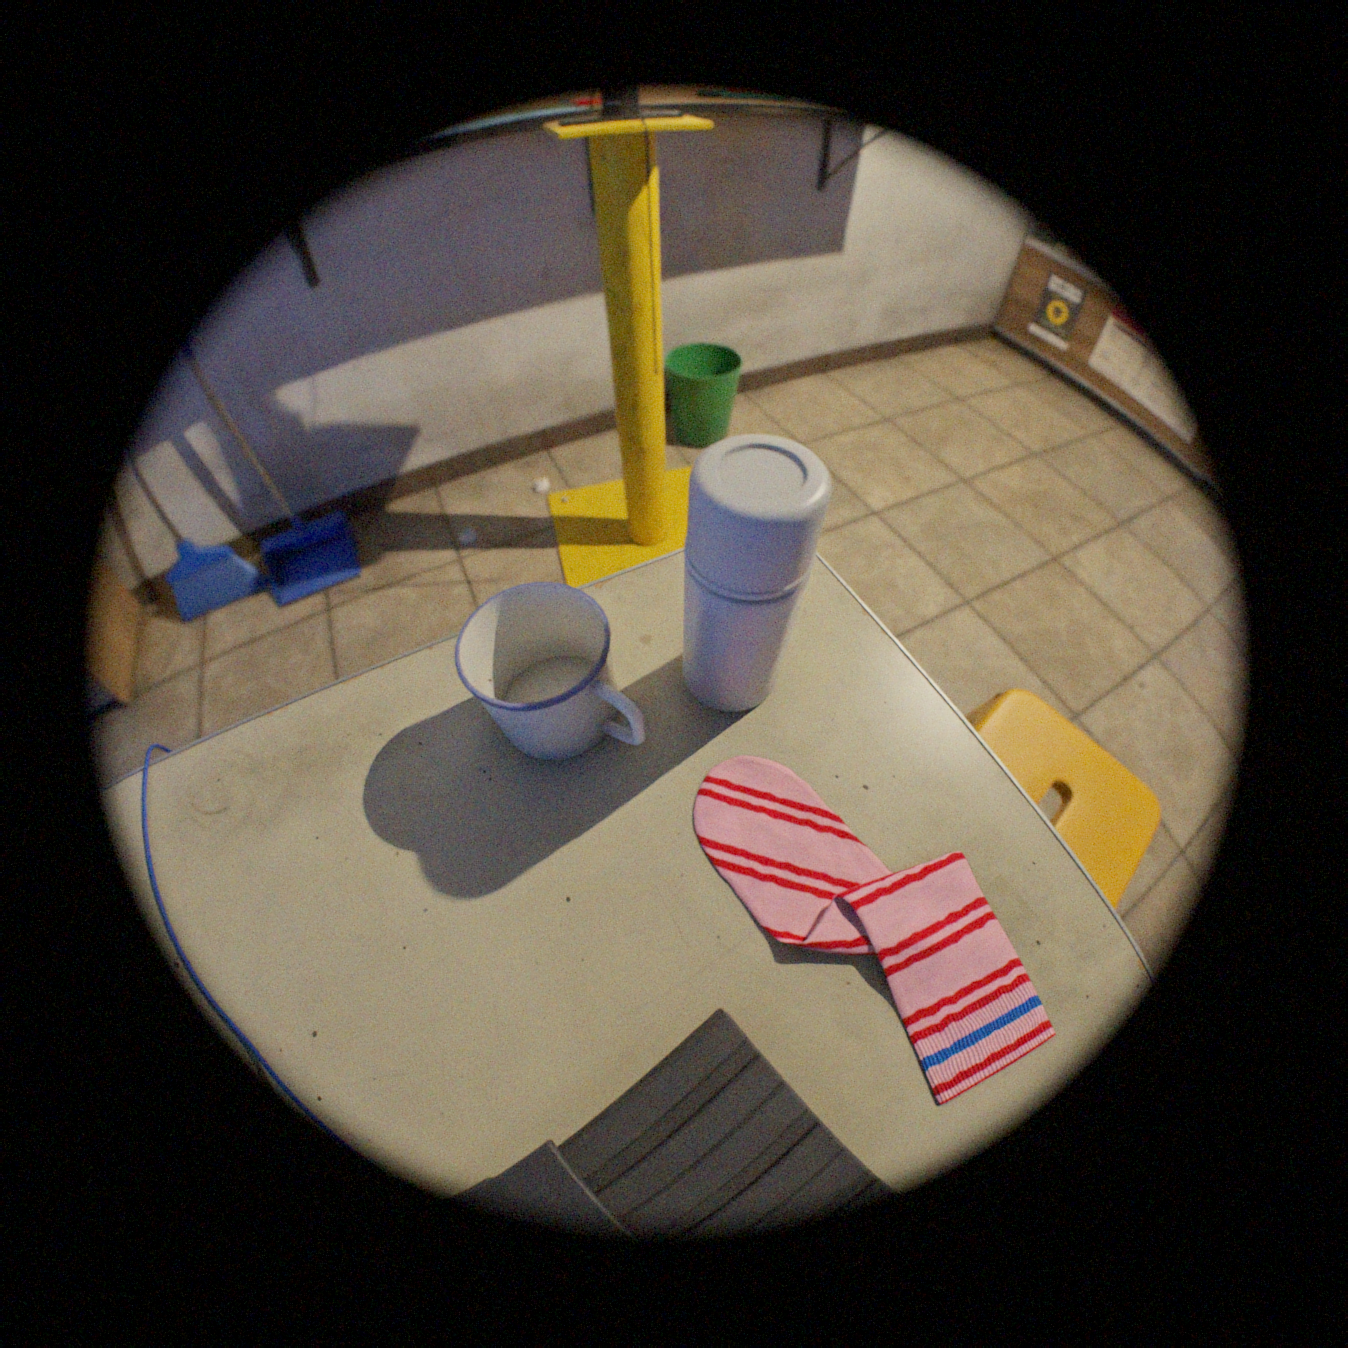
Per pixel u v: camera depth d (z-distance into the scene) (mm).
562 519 1524
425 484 1629
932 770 324
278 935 273
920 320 2000
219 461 1256
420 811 316
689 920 280
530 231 1202
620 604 405
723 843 301
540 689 360
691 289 1519
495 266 1234
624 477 1290
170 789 322
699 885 290
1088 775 610
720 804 313
